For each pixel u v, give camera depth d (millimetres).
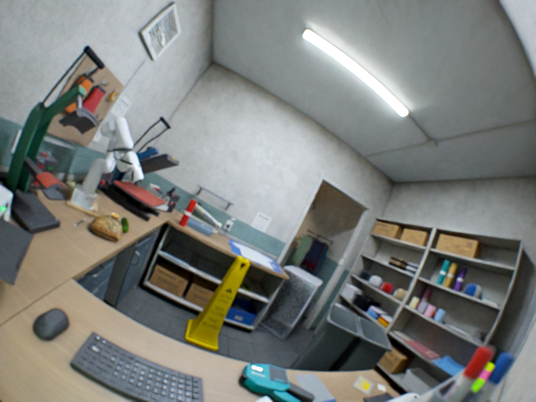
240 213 2337
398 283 1942
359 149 2658
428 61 931
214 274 1909
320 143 2609
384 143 2177
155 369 291
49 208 536
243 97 2376
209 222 2248
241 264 1603
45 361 101
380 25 922
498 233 1038
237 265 1492
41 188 511
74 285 359
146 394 203
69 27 387
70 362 153
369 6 832
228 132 2325
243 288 1895
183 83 1939
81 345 215
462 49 662
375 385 497
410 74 1135
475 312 895
